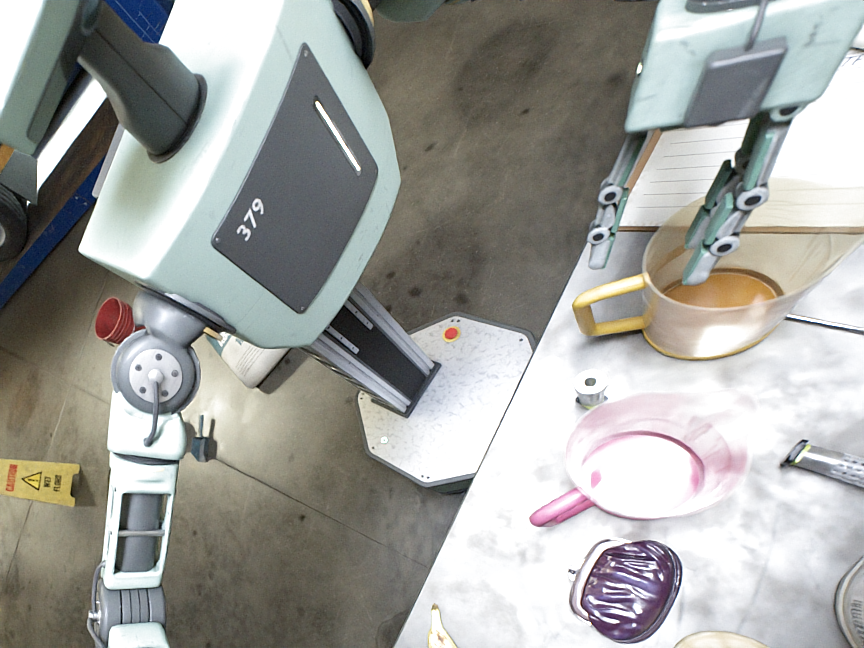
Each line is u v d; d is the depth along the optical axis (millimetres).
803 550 411
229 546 2001
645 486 486
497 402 1143
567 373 554
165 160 403
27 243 3851
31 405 3698
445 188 1584
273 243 434
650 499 482
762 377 445
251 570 1897
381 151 477
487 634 567
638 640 469
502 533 574
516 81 1477
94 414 2984
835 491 405
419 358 1183
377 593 1521
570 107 1357
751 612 426
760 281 453
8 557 3537
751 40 252
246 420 2052
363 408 1393
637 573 469
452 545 611
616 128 1270
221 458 2121
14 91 262
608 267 543
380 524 1551
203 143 369
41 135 311
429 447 1240
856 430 402
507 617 556
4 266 4170
